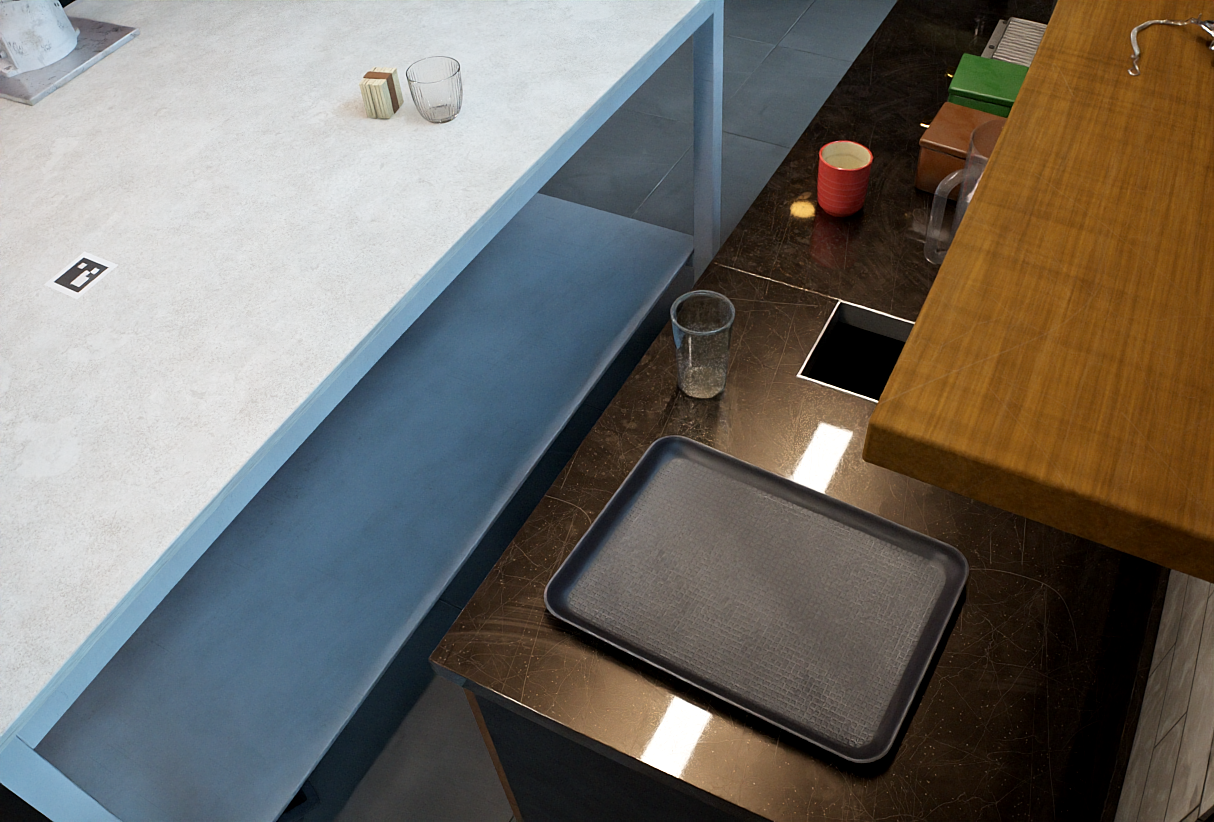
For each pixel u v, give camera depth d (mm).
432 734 1867
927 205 1397
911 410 462
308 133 1582
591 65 1667
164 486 1109
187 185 1510
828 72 3359
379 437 2054
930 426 455
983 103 1442
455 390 2130
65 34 1830
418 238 1378
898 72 1644
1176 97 633
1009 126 614
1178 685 696
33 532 1074
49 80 1771
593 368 2149
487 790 1789
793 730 881
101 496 1104
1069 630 947
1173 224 543
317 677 1697
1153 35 691
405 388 2142
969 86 1447
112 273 1376
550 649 971
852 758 857
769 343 1230
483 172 1473
